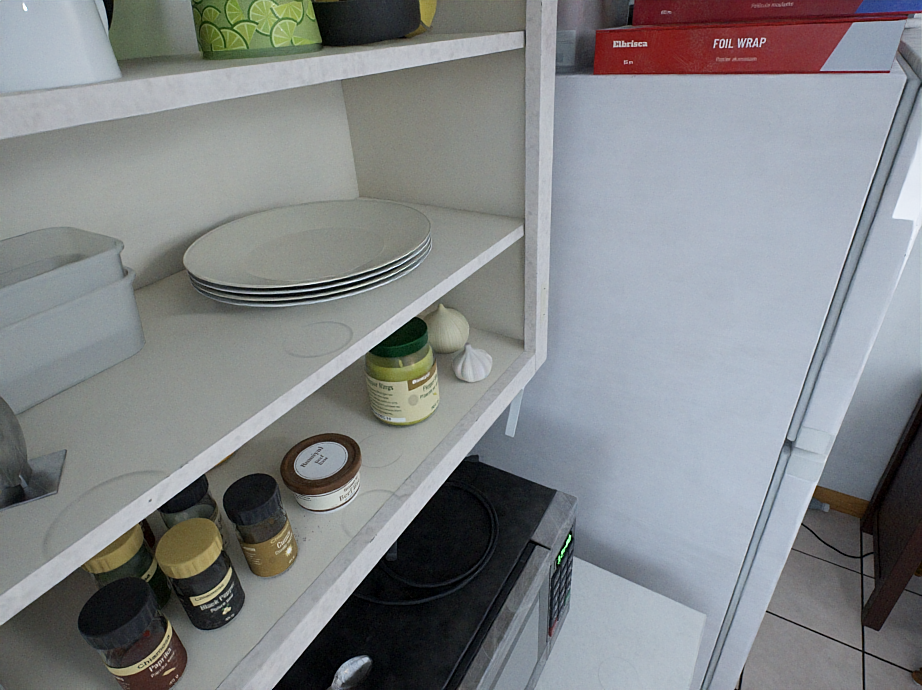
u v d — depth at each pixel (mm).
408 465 608
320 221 666
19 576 281
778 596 1883
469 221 724
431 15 568
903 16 526
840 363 690
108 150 539
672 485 921
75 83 259
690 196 688
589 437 969
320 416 693
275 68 337
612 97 681
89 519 312
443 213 759
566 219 793
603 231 771
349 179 835
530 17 578
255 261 576
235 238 615
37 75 248
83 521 311
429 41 481
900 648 1713
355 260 563
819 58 571
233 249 595
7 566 287
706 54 620
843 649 1720
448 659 593
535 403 999
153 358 463
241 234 625
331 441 584
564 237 808
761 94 599
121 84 265
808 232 638
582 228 786
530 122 632
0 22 235
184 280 606
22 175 484
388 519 543
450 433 650
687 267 732
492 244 647
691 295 748
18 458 335
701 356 782
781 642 1749
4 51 239
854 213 605
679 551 984
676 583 1026
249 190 687
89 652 443
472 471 835
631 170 711
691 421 842
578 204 772
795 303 682
